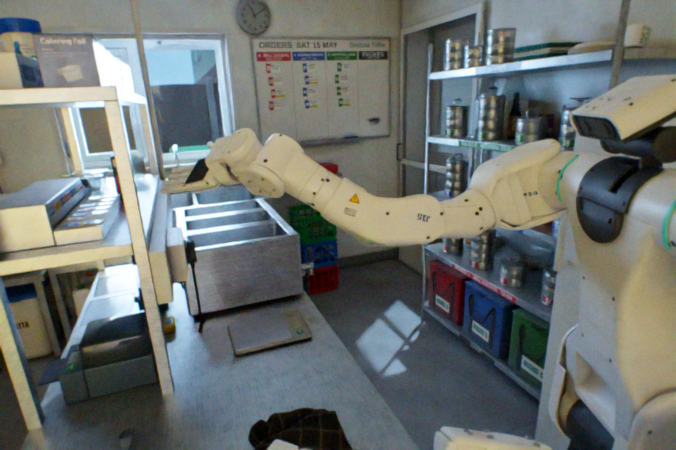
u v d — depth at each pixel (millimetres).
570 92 2071
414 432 1934
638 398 596
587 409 744
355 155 3604
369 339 2696
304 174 741
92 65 746
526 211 789
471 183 824
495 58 1964
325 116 3404
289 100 3267
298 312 1208
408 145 3522
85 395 900
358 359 2495
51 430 822
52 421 846
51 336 2578
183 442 777
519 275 2062
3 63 703
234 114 3162
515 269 2054
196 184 873
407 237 726
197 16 2898
